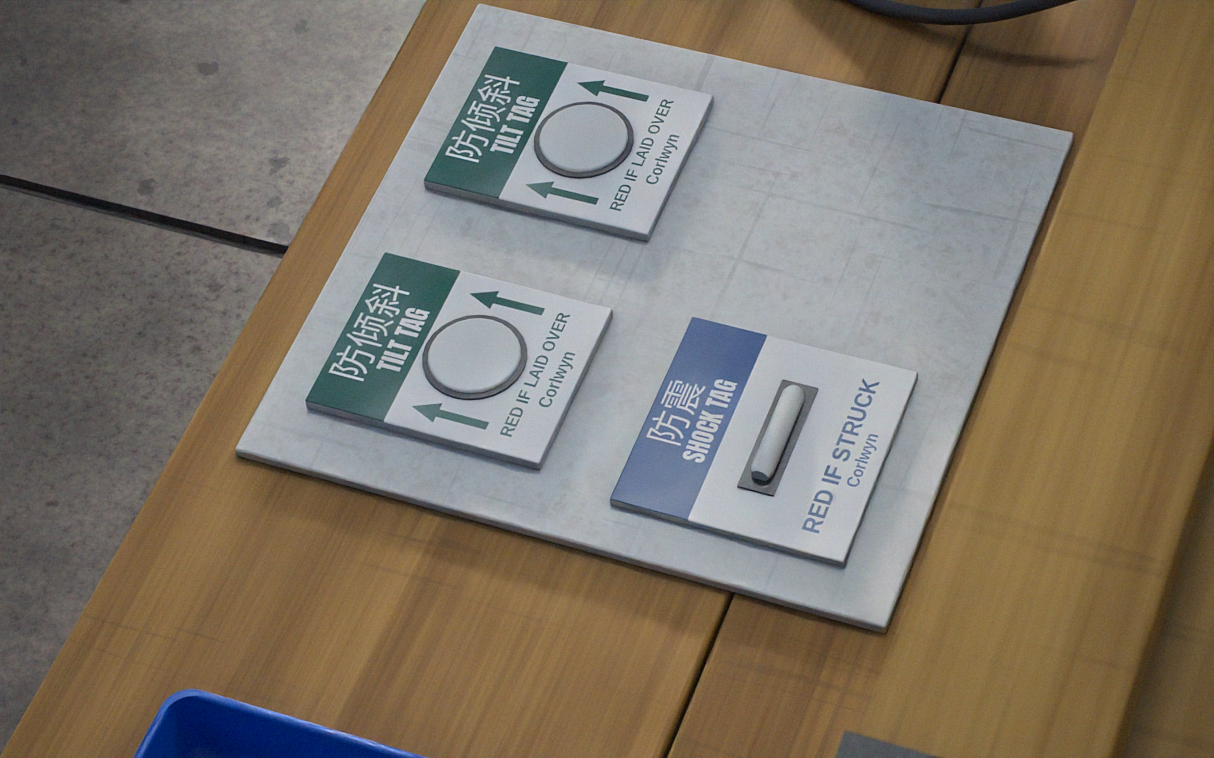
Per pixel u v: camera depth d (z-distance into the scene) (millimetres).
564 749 800
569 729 803
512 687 813
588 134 920
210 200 1763
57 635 1584
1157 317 537
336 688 818
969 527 513
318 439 865
